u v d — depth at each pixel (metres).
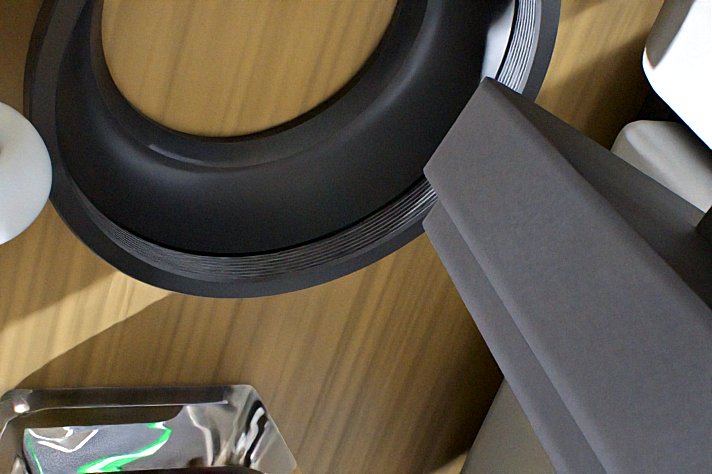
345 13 0.241
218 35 0.235
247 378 0.287
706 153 0.252
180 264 0.235
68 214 0.218
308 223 0.248
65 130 0.220
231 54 0.238
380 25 0.245
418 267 0.284
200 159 0.243
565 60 0.265
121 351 0.270
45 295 0.255
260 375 0.287
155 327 0.269
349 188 0.250
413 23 0.242
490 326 0.057
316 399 0.298
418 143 0.248
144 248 0.231
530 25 0.229
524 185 0.058
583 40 0.263
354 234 0.247
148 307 0.266
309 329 0.284
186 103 0.241
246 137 0.248
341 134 0.249
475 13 0.237
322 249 0.246
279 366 0.288
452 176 0.066
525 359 0.053
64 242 0.250
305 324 0.283
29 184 0.179
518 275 0.054
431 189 0.245
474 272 0.062
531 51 0.231
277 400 0.294
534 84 0.235
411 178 0.248
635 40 0.268
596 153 0.067
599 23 0.262
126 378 0.275
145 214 0.236
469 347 0.305
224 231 0.244
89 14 0.218
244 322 0.277
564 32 0.260
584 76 0.269
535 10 0.227
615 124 0.279
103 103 0.229
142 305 0.265
